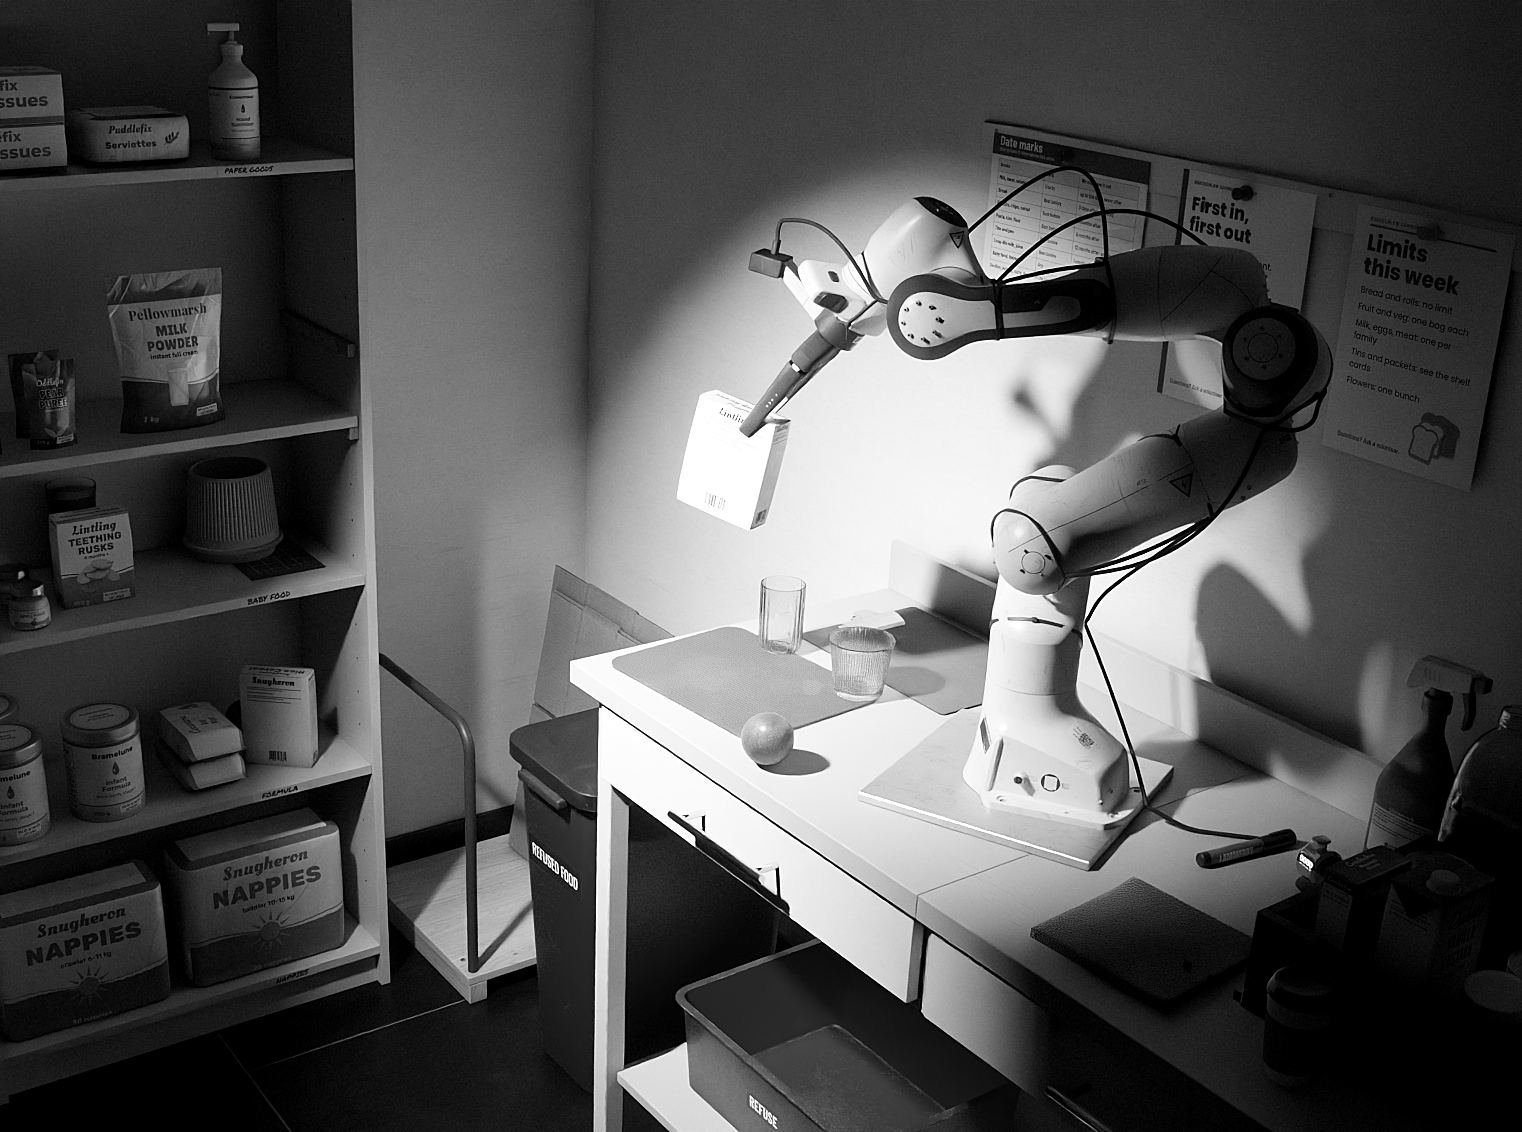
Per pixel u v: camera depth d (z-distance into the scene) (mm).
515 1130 2980
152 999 3093
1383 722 2210
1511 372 1985
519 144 3349
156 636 3189
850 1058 2847
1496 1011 1607
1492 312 1983
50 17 2749
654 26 3203
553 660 3606
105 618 2831
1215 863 2097
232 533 3045
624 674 2531
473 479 3522
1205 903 2018
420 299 3331
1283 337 1926
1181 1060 1737
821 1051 2861
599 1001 2748
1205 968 1870
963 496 2765
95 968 3009
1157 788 2262
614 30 3308
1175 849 2132
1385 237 2077
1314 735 2259
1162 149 2329
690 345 3291
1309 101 2134
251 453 3187
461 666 3645
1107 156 2399
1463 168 1986
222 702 3308
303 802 3479
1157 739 2414
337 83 2814
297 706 3121
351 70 2764
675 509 3430
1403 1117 1664
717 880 3041
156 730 3113
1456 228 2000
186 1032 3153
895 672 2573
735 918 3102
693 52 3122
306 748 3150
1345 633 2233
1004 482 2685
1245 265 2012
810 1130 2490
